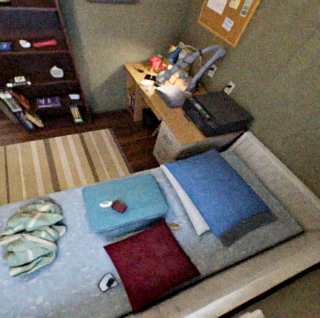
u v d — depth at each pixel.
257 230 1.220
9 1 1.092
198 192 1.092
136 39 1.728
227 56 1.429
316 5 0.878
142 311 0.910
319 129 1.041
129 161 2.039
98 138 2.178
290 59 1.052
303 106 1.074
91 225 0.984
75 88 1.989
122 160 2.030
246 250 1.137
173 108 1.557
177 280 0.916
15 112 1.783
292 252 0.990
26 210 1.036
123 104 2.469
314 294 0.681
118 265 0.938
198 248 1.113
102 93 2.183
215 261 1.081
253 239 1.182
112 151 2.088
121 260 0.943
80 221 1.130
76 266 0.991
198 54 1.365
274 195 1.430
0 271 0.943
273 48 1.113
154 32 1.722
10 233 0.957
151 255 0.962
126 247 0.983
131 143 2.196
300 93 1.065
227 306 0.706
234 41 1.322
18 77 1.572
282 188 1.344
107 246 1.005
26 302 0.884
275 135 1.294
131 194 1.115
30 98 1.911
